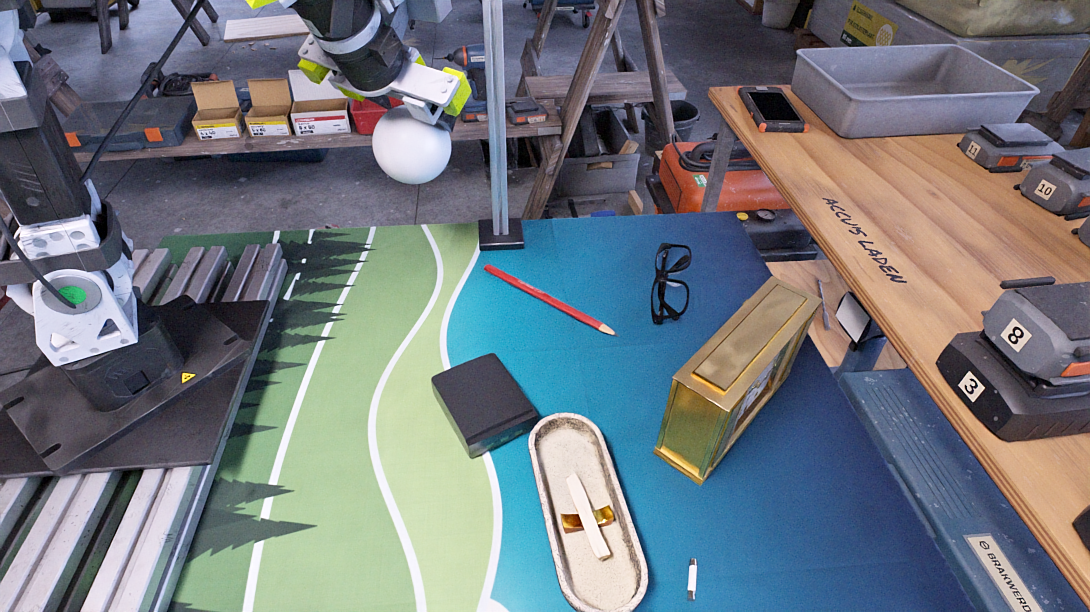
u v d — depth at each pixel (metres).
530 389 0.610
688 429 0.505
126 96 2.975
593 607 0.446
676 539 0.492
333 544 0.488
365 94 0.514
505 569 0.473
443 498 0.519
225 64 3.299
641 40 3.619
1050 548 0.457
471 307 0.702
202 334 0.589
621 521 0.484
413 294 0.719
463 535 0.494
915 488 0.724
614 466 0.543
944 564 0.478
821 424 0.579
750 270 0.756
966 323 0.626
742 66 3.311
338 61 0.479
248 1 0.394
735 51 3.486
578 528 0.485
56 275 0.437
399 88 0.506
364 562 0.477
